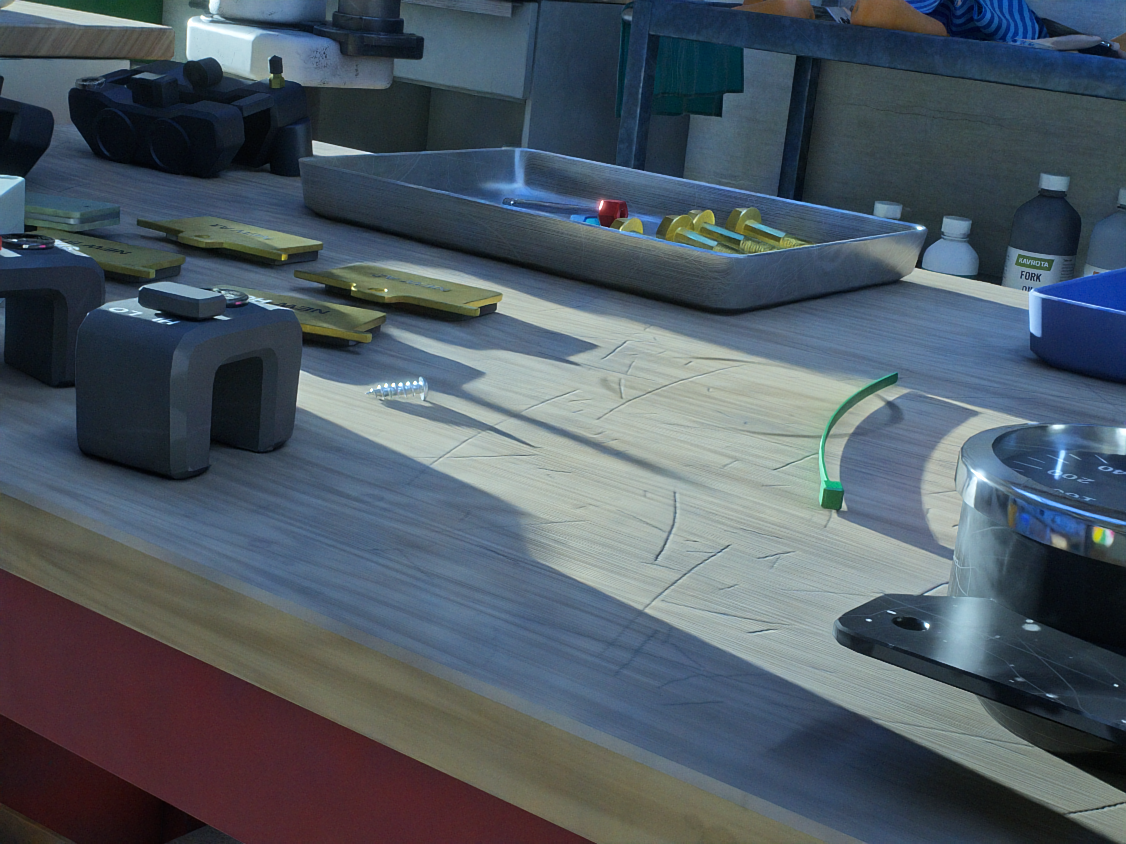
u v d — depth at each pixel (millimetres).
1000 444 398
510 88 2564
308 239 807
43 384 562
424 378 619
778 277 795
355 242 857
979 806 345
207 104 993
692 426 594
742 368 684
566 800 365
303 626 405
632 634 411
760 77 2820
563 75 2613
